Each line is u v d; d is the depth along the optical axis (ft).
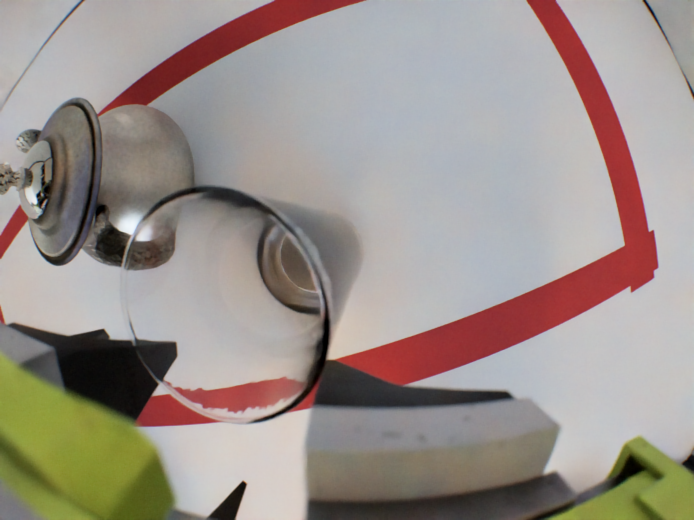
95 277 0.801
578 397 0.698
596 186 0.638
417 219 0.692
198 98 0.707
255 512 0.850
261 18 0.667
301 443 0.785
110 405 0.196
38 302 0.867
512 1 0.598
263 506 0.840
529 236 0.671
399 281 0.710
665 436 0.674
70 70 0.740
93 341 0.214
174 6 0.680
